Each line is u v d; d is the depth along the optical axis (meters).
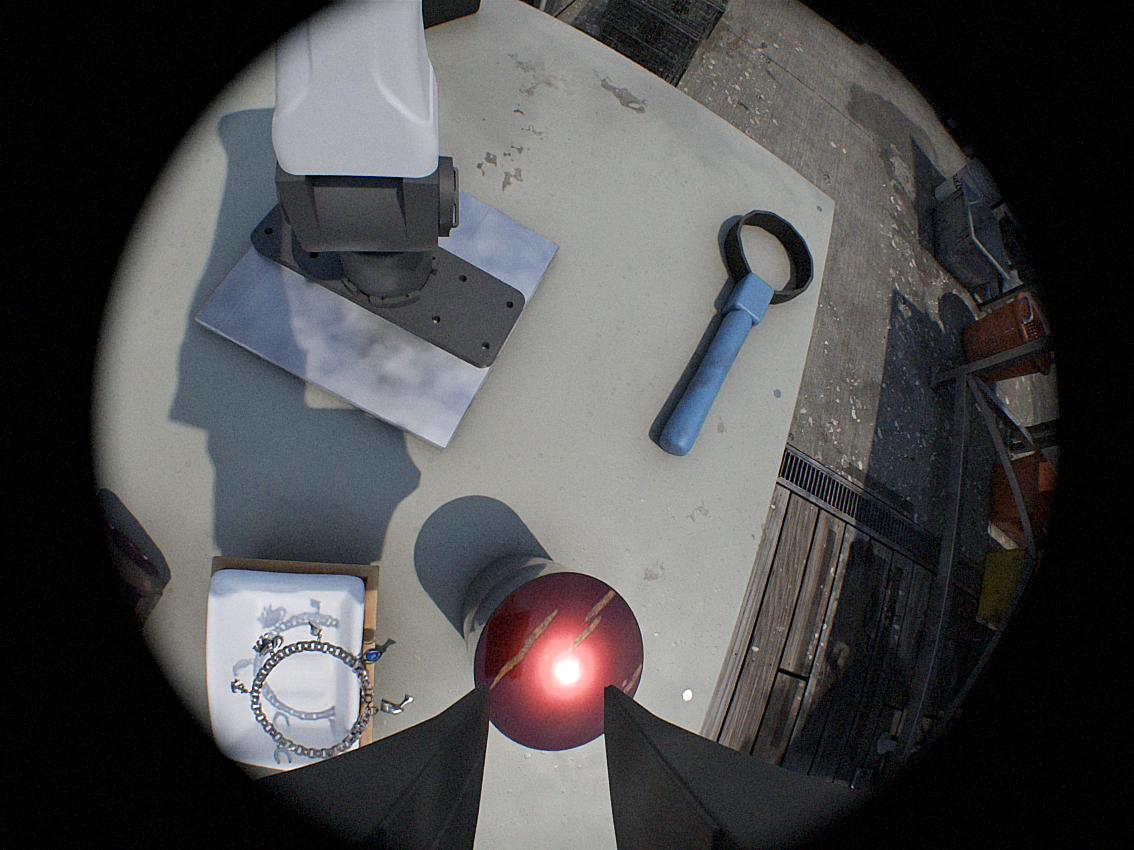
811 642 1.345
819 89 2.202
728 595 0.348
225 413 0.266
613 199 0.405
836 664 1.357
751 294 0.396
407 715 0.259
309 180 0.161
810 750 1.257
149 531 0.234
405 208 0.180
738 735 1.197
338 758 0.053
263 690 0.220
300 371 0.276
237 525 0.254
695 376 0.369
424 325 0.299
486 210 0.346
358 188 0.174
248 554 0.253
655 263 0.402
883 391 1.723
